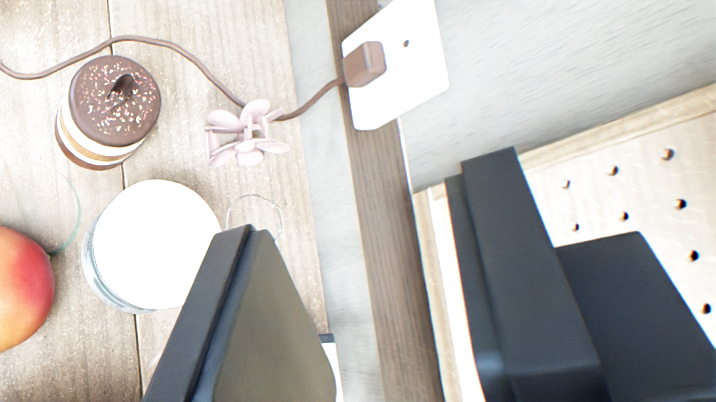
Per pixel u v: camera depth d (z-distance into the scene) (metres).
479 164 0.067
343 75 0.515
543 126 0.390
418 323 0.497
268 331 0.076
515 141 0.409
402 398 0.517
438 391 0.479
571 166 0.340
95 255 0.525
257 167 0.626
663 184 0.297
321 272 0.623
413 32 0.460
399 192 0.512
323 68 0.608
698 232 0.284
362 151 0.555
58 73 0.609
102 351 0.568
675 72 0.319
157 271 0.510
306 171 0.642
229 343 0.066
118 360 0.569
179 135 0.618
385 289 0.532
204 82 0.633
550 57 0.384
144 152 0.609
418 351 0.498
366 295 0.558
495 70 0.422
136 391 0.566
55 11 0.620
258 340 0.072
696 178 0.284
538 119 0.393
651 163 0.302
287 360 0.078
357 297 0.570
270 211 0.620
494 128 0.424
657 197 0.300
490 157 0.067
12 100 0.596
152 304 0.505
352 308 0.578
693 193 0.285
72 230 0.583
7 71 0.592
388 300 0.529
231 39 0.647
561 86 0.378
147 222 0.516
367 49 0.483
